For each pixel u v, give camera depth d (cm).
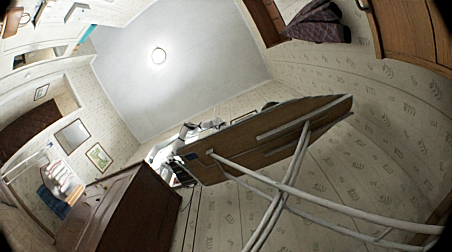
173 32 215.9
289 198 65.8
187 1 189.8
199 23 209.9
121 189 65.4
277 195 42.1
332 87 86.4
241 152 77.9
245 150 77.3
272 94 194.7
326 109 62.1
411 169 25.6
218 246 58.8
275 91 198.8
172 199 92.6
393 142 39.3
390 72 31.0
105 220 45.0
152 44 223.9
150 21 203.2
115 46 218.9
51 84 147.8
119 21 177.2
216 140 74.5
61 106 206.1
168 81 257.2
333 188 55.5
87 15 104.0
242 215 70.6
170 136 254.8
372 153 53.3
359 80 55.0
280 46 143.9
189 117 290.1
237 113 196.4
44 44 71.4
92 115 213.0
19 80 55.4
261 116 68.1
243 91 264.9
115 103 275.7
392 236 16.8
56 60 119.7
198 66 245.3
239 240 57.9
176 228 79.2
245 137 73.5
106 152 217.6
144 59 236.1
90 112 209.8
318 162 73.8
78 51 169.6
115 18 160.7
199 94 269.1
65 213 90.3
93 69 235.1
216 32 217.7
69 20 77.4
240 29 214.6
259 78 253.7
